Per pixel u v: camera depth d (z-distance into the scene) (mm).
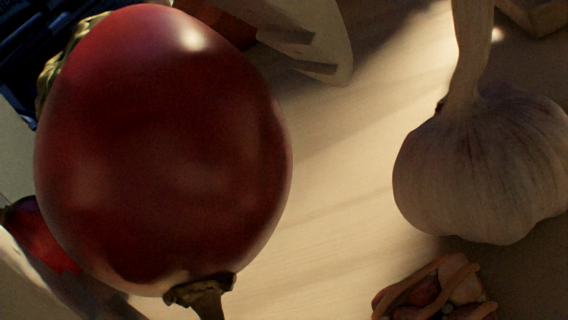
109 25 75
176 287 71
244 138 68
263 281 166
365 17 302
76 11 3006
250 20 76
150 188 61
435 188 113
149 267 65
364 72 245
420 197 117
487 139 107
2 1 2916
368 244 154
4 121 531
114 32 72
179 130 62
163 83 64
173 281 69
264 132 72
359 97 228
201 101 65
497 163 103
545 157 99
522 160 100
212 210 65
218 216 66
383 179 175
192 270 68
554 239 115
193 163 63
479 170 105
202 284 72
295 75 287
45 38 963
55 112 65
